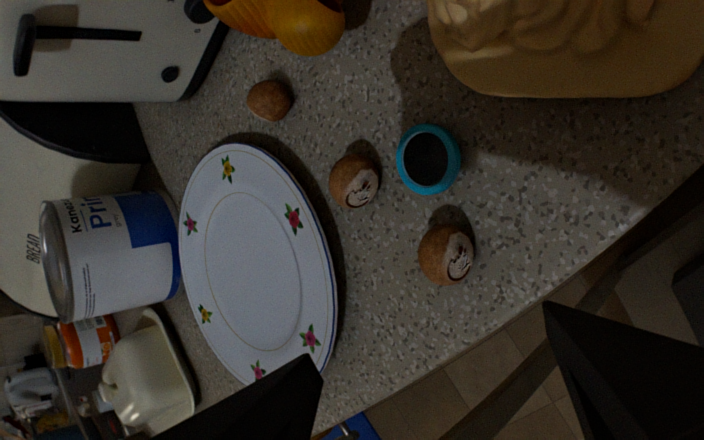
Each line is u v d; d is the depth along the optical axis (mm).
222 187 330
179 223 375
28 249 478
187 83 343
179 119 390
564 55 155
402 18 234
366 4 248
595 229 183
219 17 231
